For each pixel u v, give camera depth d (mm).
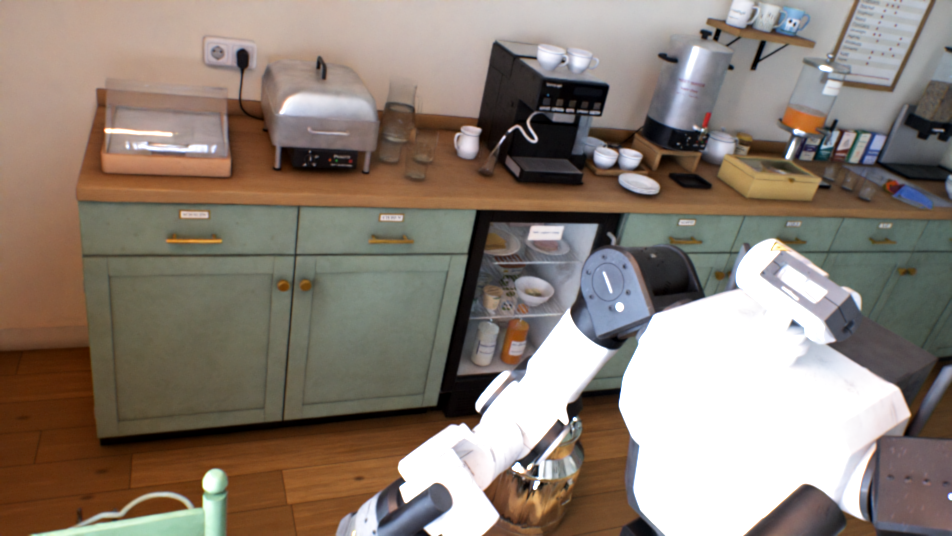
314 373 2199
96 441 2152
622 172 2481
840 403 721
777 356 755
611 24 2604
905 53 3181
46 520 1889
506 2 2421
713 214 2441
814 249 2752
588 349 971
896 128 3281
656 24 2671
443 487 785
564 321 998
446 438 842
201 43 2149
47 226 2260
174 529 985
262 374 2132
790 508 433
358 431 2408
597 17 2570
